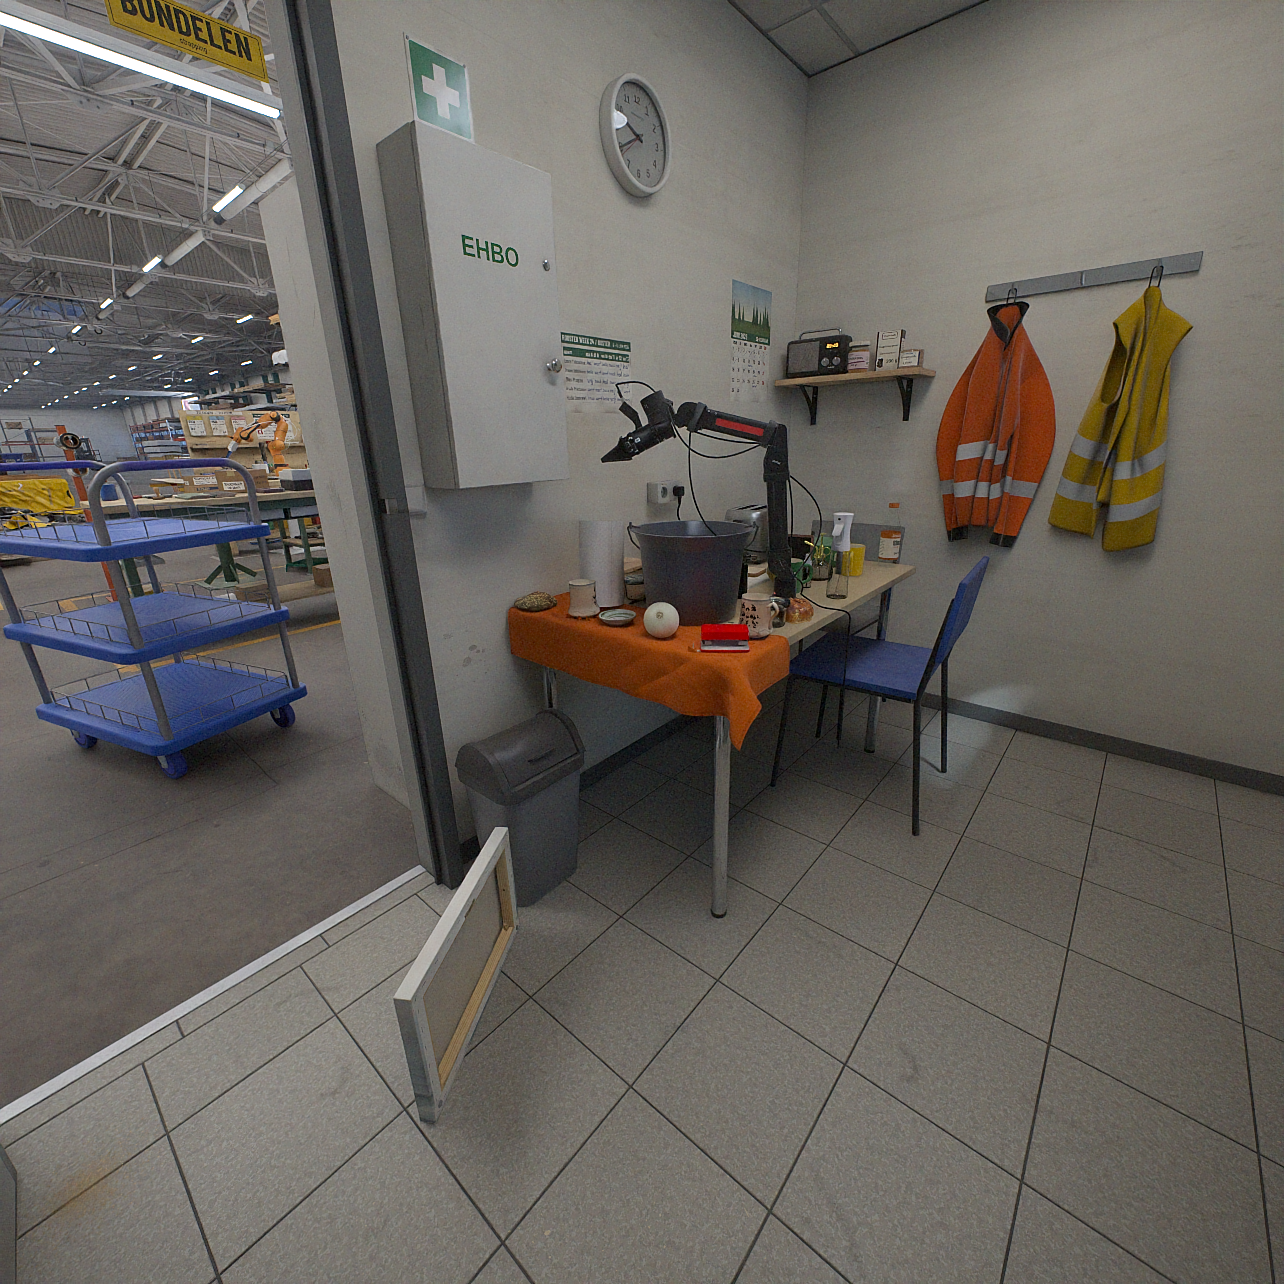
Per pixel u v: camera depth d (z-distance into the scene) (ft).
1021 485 7.077
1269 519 5.896
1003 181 6.538
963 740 7.686
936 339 7.348
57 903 5.304
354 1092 3.689
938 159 6.862
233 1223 3.080
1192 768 6.800
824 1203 3.098
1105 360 6.379
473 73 4.304
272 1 3.515
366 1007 4.245
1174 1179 3.159
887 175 7.229
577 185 5.173
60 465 7.891
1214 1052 3.792
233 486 12.726
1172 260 5.833
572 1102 3.601
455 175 3.860
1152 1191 3.112
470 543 5.046
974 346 7.111
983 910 4.959
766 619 4.389
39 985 4.490
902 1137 3.379
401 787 6.503
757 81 6.756
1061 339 6.571
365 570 5.645
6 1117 3.596
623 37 5.241
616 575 5.242
